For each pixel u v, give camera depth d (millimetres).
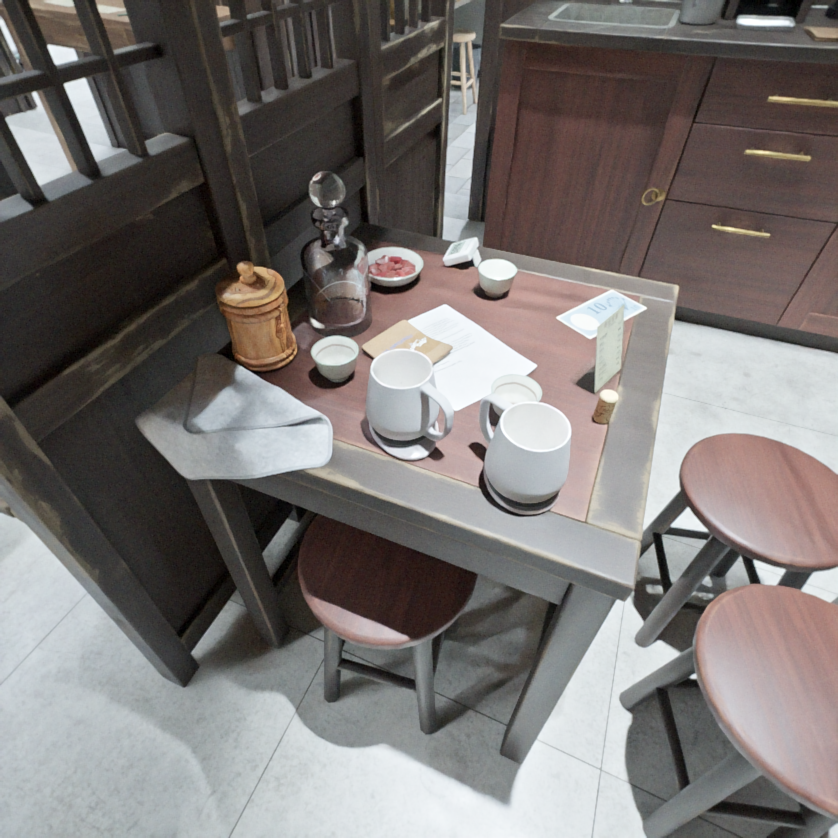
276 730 1095
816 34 1486
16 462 648
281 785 1031
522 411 592
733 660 763
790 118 1571
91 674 1170
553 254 2108
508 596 1302
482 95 2355
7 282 587
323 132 1073
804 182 1655
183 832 983
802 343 2022
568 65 1688
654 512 1483
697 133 1674
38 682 1159
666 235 1897
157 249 775
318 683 1157
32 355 651
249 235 917
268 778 1039
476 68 4373
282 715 1114
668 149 1729
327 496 692
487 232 2147
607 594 558
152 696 1139
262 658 1193
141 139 702
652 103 1675
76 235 643
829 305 1857
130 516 878
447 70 1504
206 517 862
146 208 721
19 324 627
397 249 959
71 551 762
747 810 876
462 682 1162
